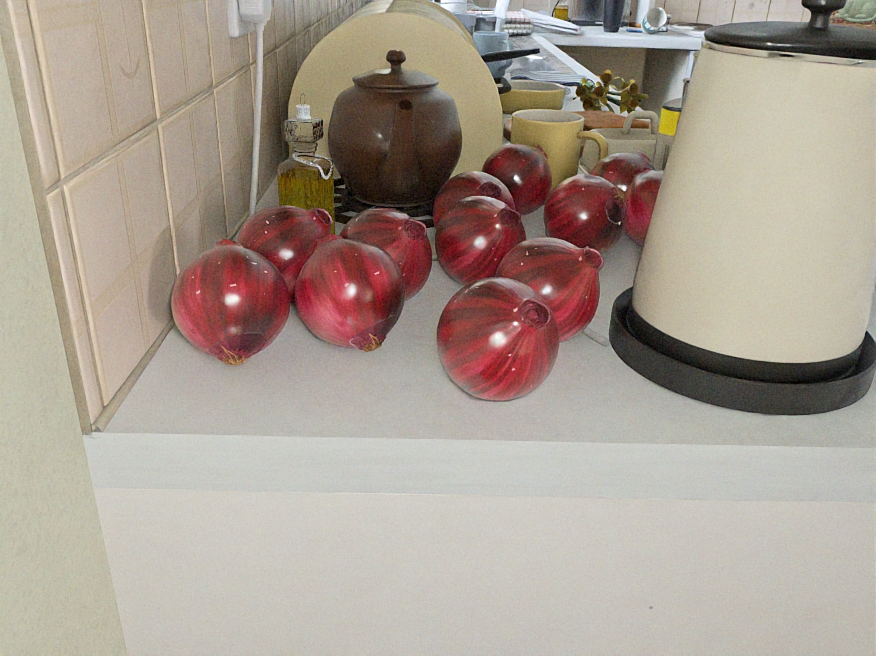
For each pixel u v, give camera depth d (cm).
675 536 48.2
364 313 50.8
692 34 295.2
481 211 61.4
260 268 50.0
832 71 41.1
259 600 50.3
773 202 44.8
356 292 50.3
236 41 75.8
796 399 47.6
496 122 93.7
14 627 37.4
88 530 45.7
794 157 43.6
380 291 51.0
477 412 47.6
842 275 46.2
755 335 47.4
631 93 136.5
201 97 64.6
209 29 66.3
